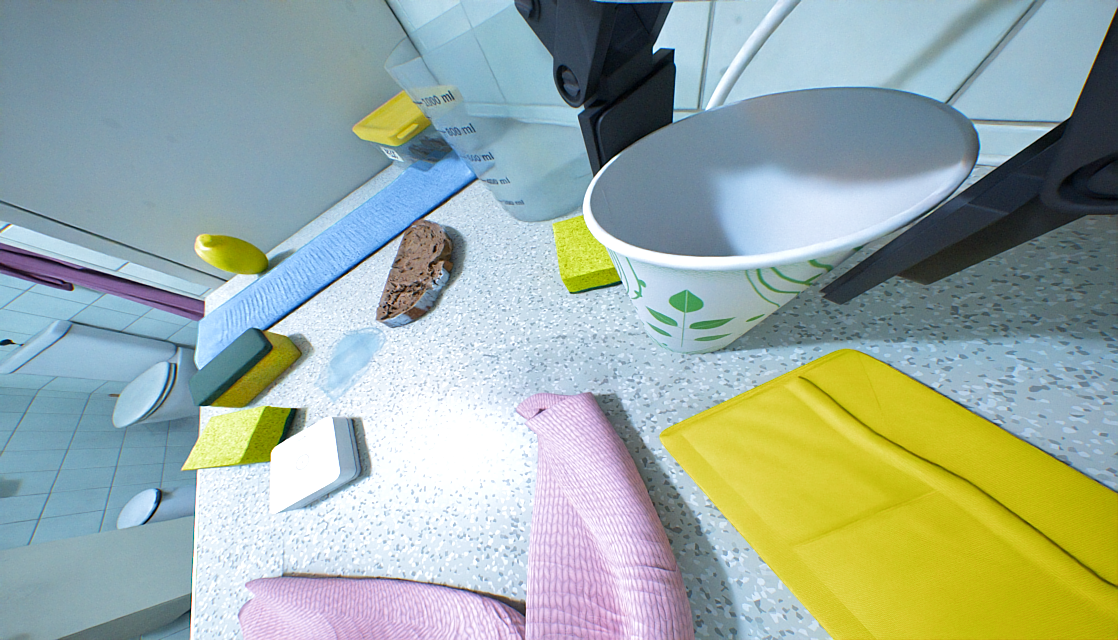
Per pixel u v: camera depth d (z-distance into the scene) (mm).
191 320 1606
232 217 416
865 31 141
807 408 116
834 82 163
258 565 183
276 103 361
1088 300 112
